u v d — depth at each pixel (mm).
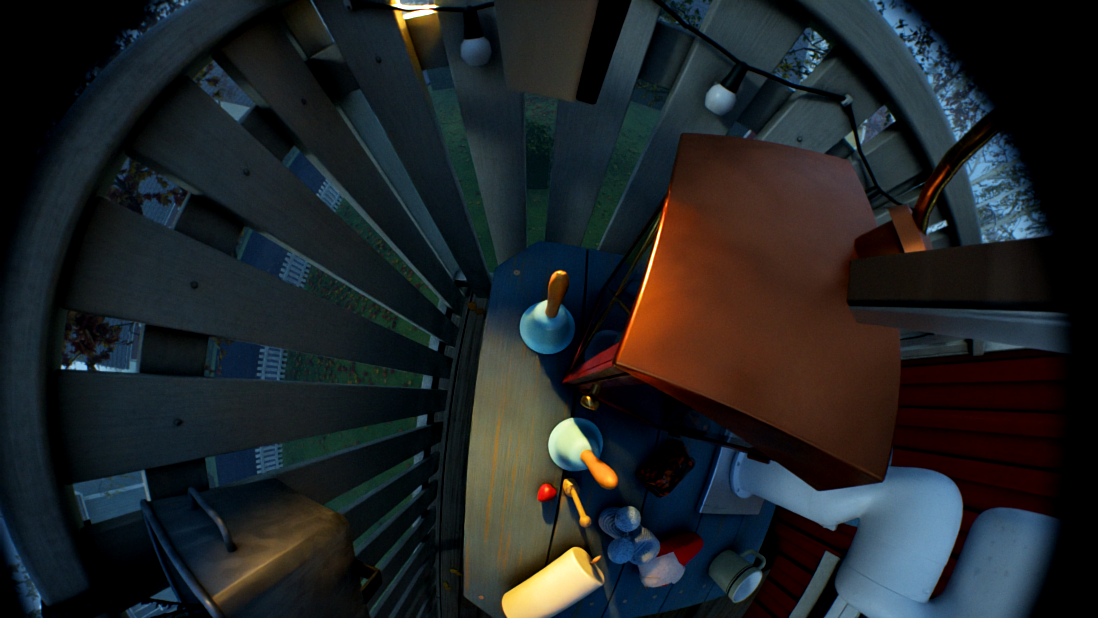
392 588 541
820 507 128
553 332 265
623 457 315
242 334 141
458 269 852
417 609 712
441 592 1046
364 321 384
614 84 110
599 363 139
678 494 315
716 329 55
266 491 138
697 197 61
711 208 58
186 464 81
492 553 317
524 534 316
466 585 317
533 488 315
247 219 97
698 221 61
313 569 106
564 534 316
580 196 337
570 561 267
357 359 388
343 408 365
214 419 114
